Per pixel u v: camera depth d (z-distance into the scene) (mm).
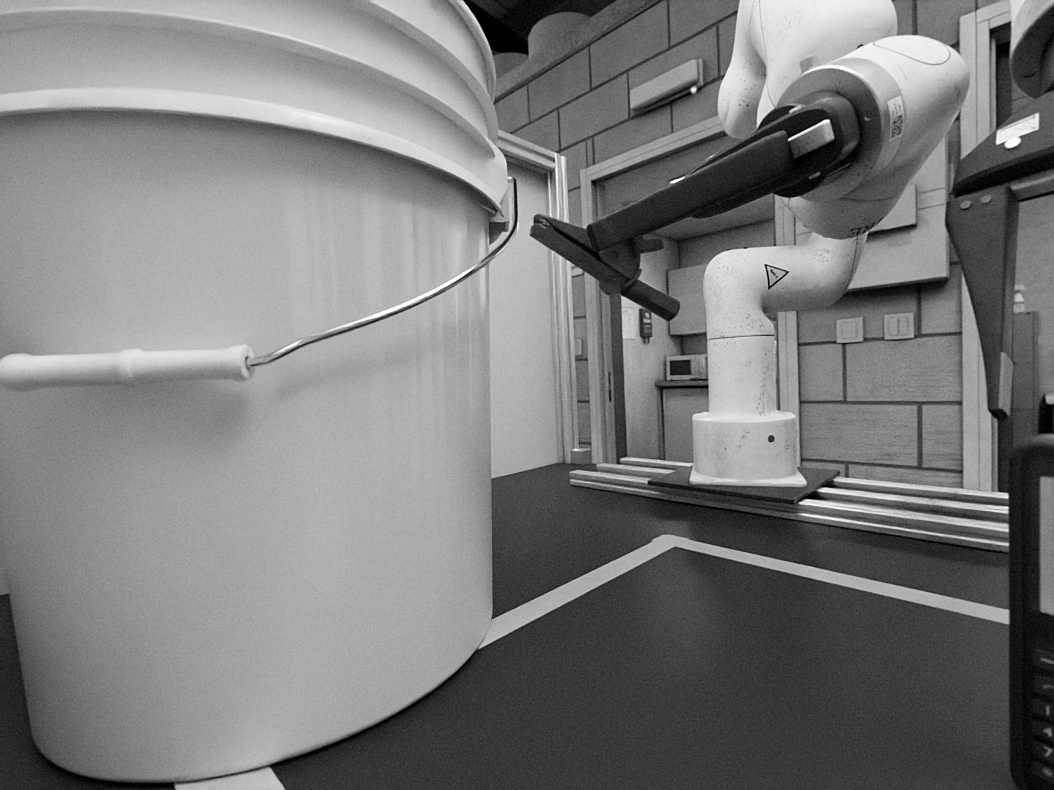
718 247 5568
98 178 195
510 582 417
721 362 625
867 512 495
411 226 251
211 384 208
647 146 2381
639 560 450
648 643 314
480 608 316
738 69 515
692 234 5628
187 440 207
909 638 306
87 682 216
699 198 253
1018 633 190
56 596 215
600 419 2680
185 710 215
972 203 254
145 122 196
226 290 207
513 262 879
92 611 212
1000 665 275
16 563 226
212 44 200
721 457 609
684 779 209
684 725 241
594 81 2579
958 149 1626
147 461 206
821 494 583
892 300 1773
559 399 948
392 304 245
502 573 437
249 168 207
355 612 239
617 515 594
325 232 223
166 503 208
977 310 238
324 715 233
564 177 930
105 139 194
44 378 187
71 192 196
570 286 942
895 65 291
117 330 201
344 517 234
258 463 215
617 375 3197
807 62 307
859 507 511
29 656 230
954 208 260
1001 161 245
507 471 868
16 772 232
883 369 1805
